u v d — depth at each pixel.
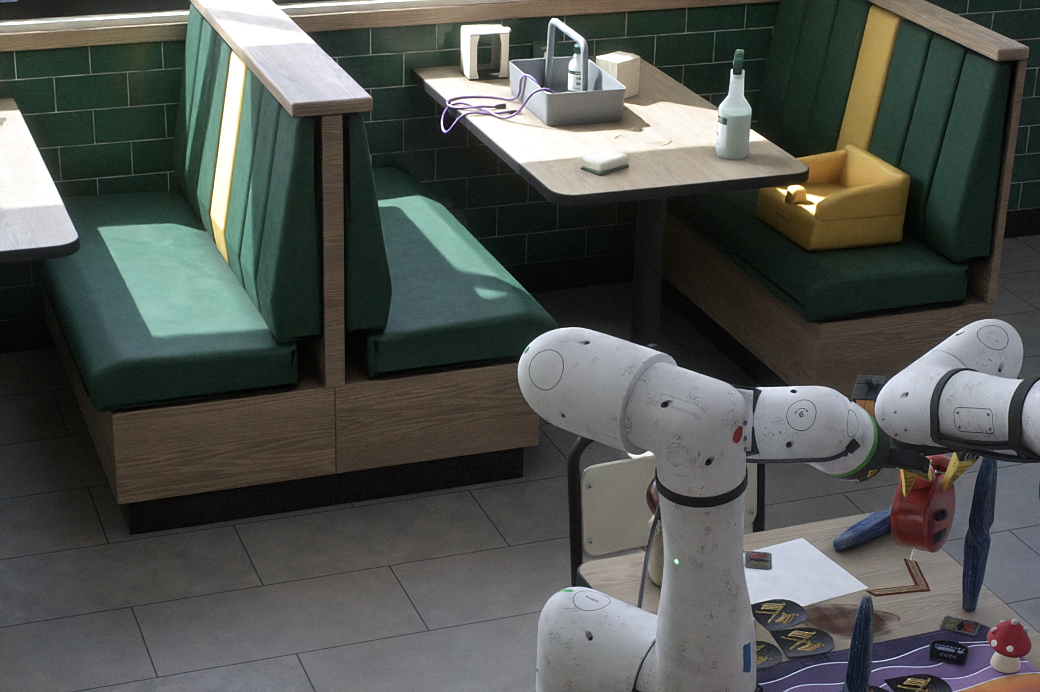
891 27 5.500
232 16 5.078
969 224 5.204
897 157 5.460
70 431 5.204
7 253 4.329
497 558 4.656
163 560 4.601
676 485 2.267
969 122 5.150
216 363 4.579
